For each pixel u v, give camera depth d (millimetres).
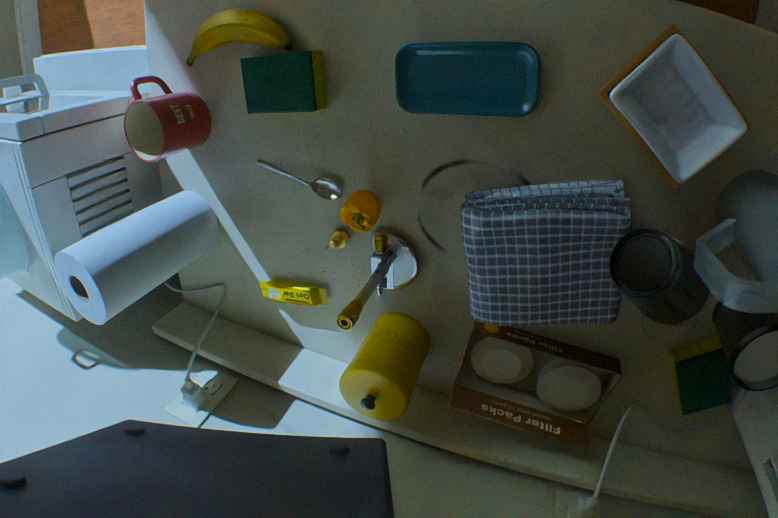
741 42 268
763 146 299
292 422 572
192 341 648
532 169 405
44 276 535
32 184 435
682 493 445
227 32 413
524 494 491
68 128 470
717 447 471
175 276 872
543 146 390
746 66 275
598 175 382
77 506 56
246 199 562
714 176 334
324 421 581
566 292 389
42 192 453
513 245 385
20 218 486
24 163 416
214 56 470
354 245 533
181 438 107
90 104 488
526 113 367
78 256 407
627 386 483
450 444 525
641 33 304
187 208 559
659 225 379
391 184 472
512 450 518
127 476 74
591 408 503
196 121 488
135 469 79
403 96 408
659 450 512
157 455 90
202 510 64
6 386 525
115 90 633
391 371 462
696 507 428
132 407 549
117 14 1490
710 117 295
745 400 380
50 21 1647
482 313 435
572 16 320
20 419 480
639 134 309
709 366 393
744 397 385
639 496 453
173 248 521
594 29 319
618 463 496
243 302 673
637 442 520
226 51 461
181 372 628
